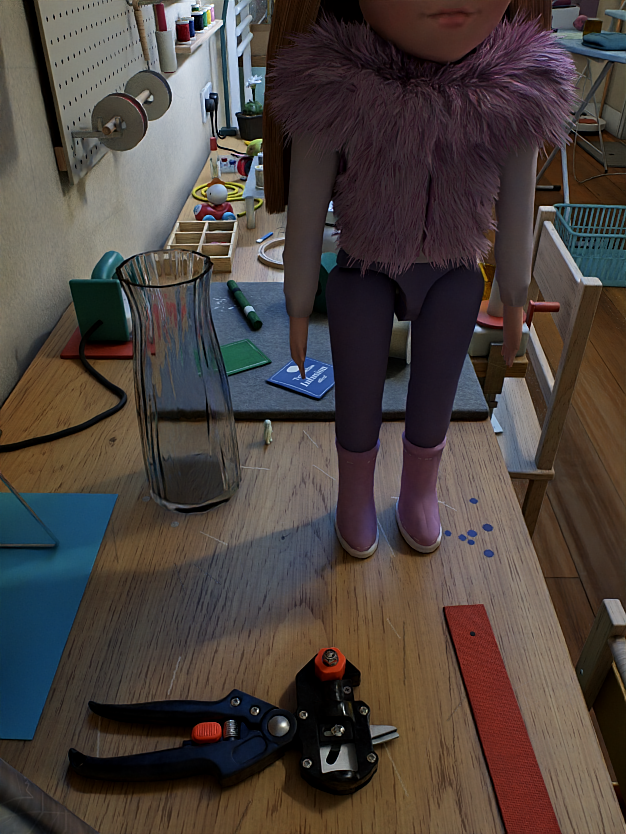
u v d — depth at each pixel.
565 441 2.087
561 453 2.040
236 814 0.367
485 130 0.322
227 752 0.382
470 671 0.436
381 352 0.439
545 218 1.348
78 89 0.897
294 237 0.393
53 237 0.865
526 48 0.331
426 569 0.509
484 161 0.358
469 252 0.407
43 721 0.410
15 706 0.417
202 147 1.958
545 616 0.473
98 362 0.753
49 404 0.687
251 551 0.524
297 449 0.627
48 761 0.390
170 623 0.470
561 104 0.331
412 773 0.385
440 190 0.353
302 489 0.582
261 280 1.256
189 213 1.556
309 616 0.475
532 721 0.410
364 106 0.314
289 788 0.378
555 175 4.360
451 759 0.391
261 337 0.774
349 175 0.370
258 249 1.378
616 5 5.026
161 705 0.405
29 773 0.384
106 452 0.624
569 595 1.604
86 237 0.989
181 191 1.668
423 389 0.465
